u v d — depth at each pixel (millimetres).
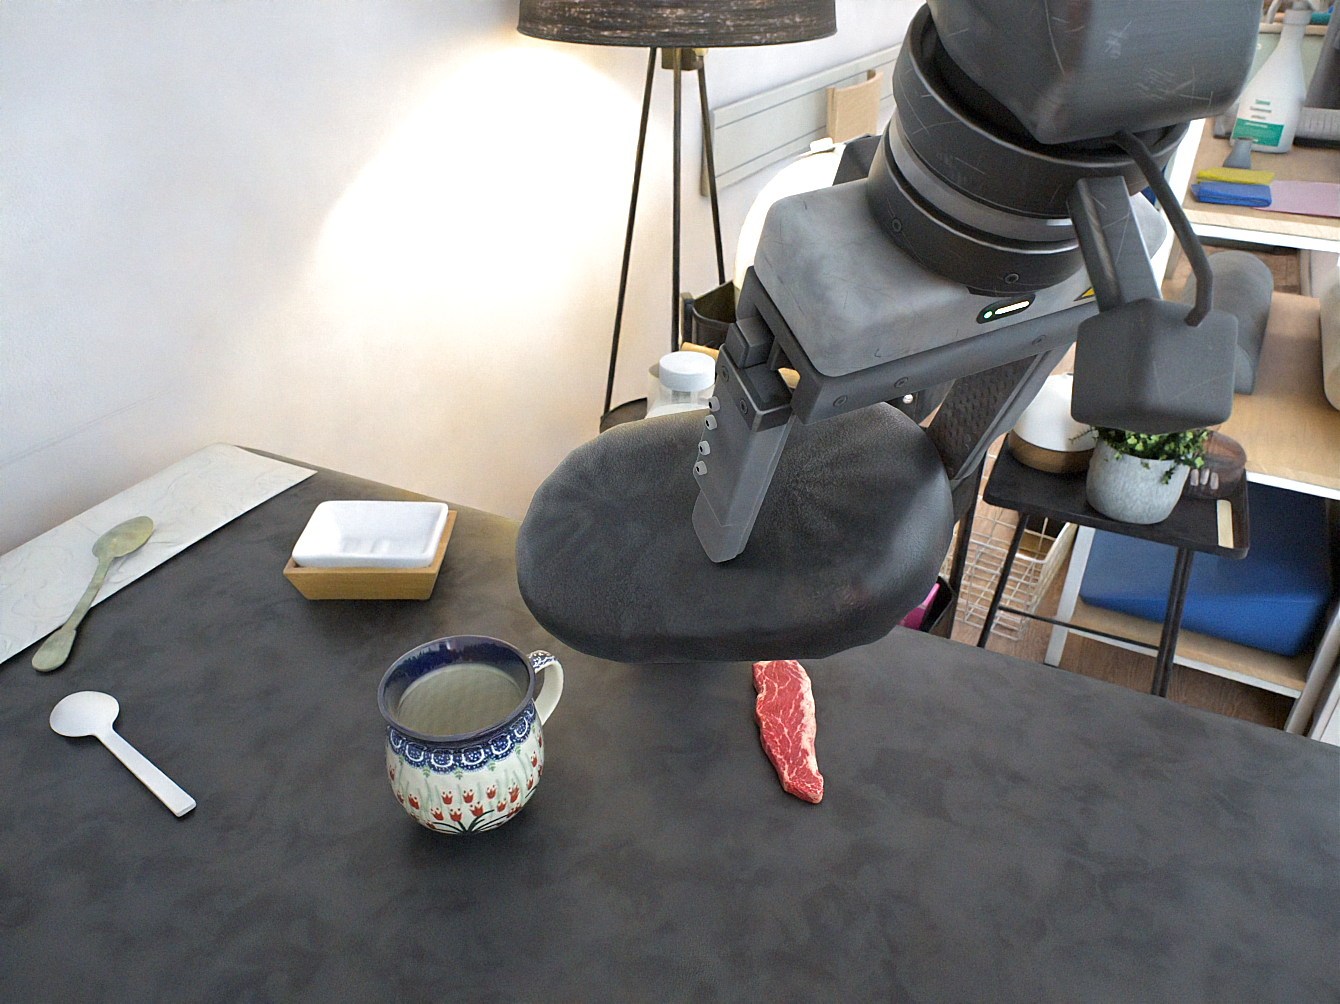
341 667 761
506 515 1888
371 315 1440
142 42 1045
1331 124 1871
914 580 372
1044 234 243
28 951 555
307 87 1243
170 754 683
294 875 599
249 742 693
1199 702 1798
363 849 616
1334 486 1495
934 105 228
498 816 596
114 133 1042
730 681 748
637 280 2108
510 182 1647
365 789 657
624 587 406
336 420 1431
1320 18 3672
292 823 633
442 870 602
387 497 986
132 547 877
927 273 261
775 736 684
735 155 2331
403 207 1443
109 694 735
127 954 554
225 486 993
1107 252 218
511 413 1817
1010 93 214
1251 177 1533
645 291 2151
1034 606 1960
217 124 1145
